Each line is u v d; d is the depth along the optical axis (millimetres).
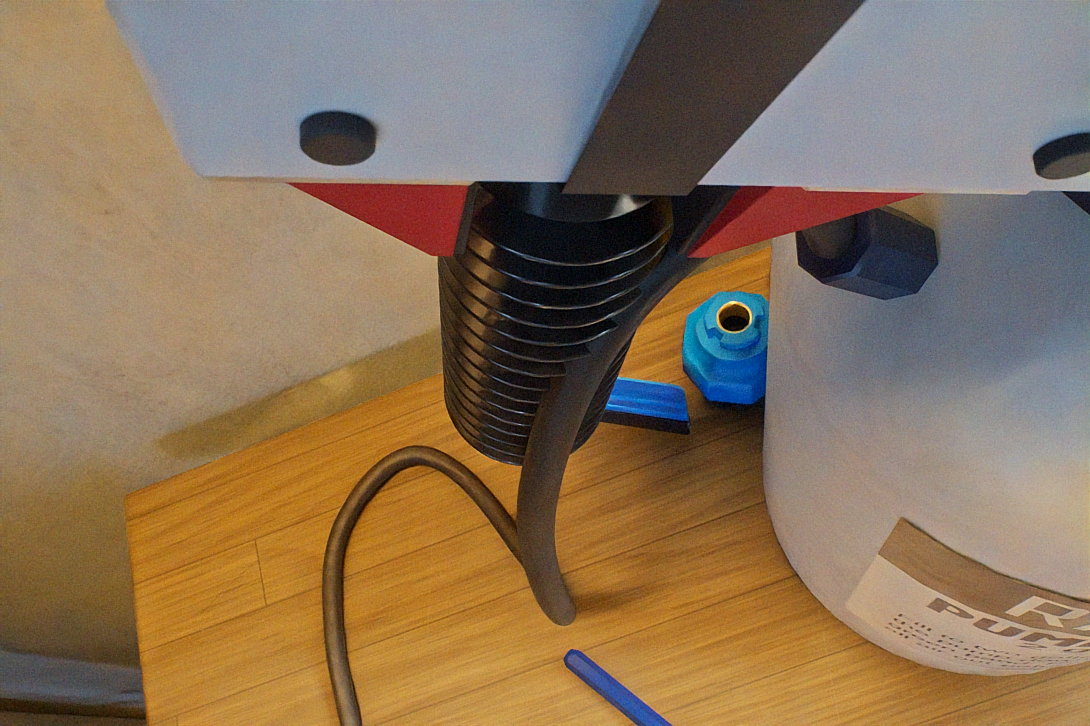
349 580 530
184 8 58
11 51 330
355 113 71
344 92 68
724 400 496
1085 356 194
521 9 60
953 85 71
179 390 563
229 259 469
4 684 967
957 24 64
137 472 639
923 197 216
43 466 593
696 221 139
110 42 339
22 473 593
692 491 507
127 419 574
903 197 121
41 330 473
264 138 74
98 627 900
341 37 61
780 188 116
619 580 497
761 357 470
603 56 65
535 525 248
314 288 514
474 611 508
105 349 503
